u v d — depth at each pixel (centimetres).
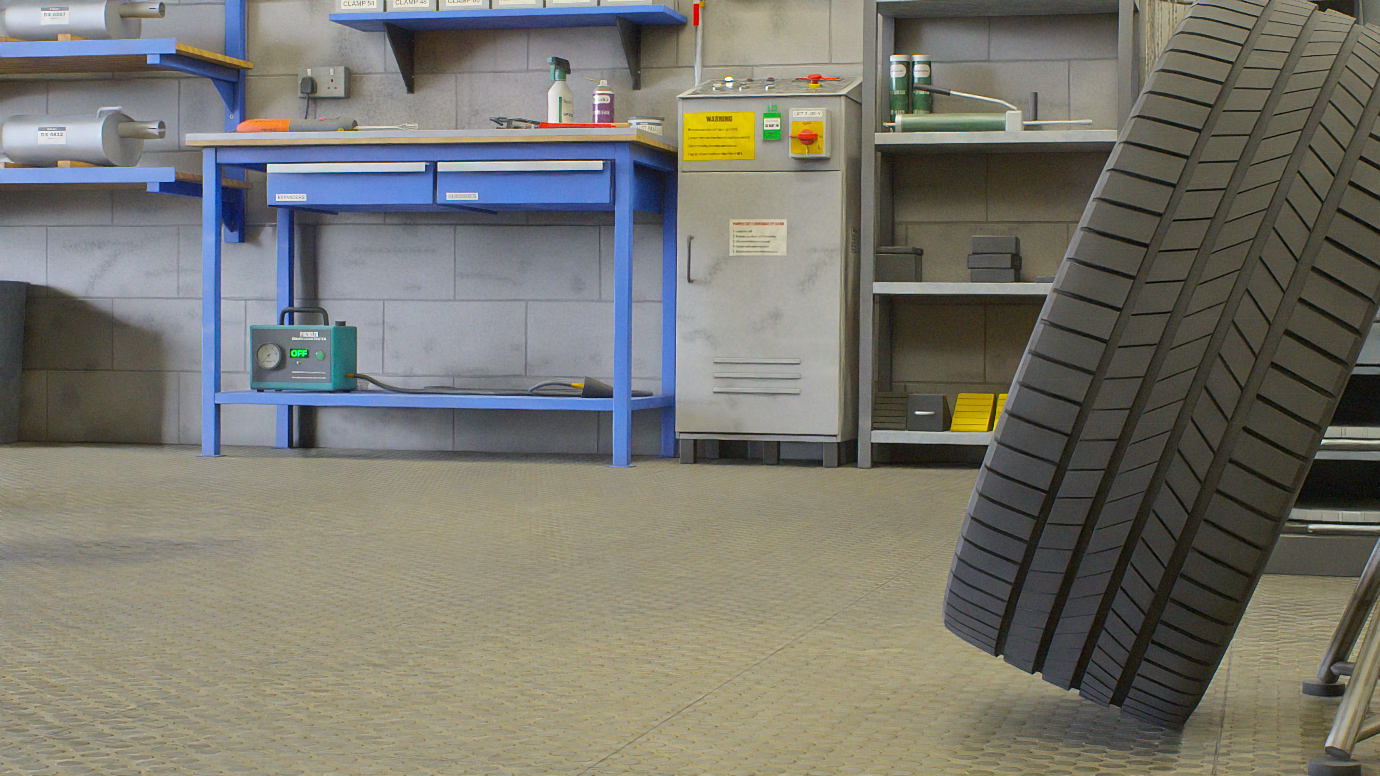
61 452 654.1
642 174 635.2
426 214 679.8
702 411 621.9
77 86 707.6
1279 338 179.6
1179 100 186.5
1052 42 632.5
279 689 228.8
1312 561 347.7
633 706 220.5
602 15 642.1
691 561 360.4
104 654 252.1
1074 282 183.2
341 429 688.3
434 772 186.7
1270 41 191.7
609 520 437.0
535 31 670.0
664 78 660.5
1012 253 610.2
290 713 214.6
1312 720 216.2
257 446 695.3
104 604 297.4
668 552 374.8
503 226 673.9
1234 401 179.9
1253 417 179.6
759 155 617.7
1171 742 203.7
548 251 670.6
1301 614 298.9
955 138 606.1
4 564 346.0
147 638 265.4
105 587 316.8
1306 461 180.0
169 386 702.2
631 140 602.3
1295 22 195.3
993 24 636.5
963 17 638.5
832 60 648.1
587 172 607.9
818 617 290.9
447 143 617.6
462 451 678.8
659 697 226.1
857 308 635.3
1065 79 631.9
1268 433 179.5
